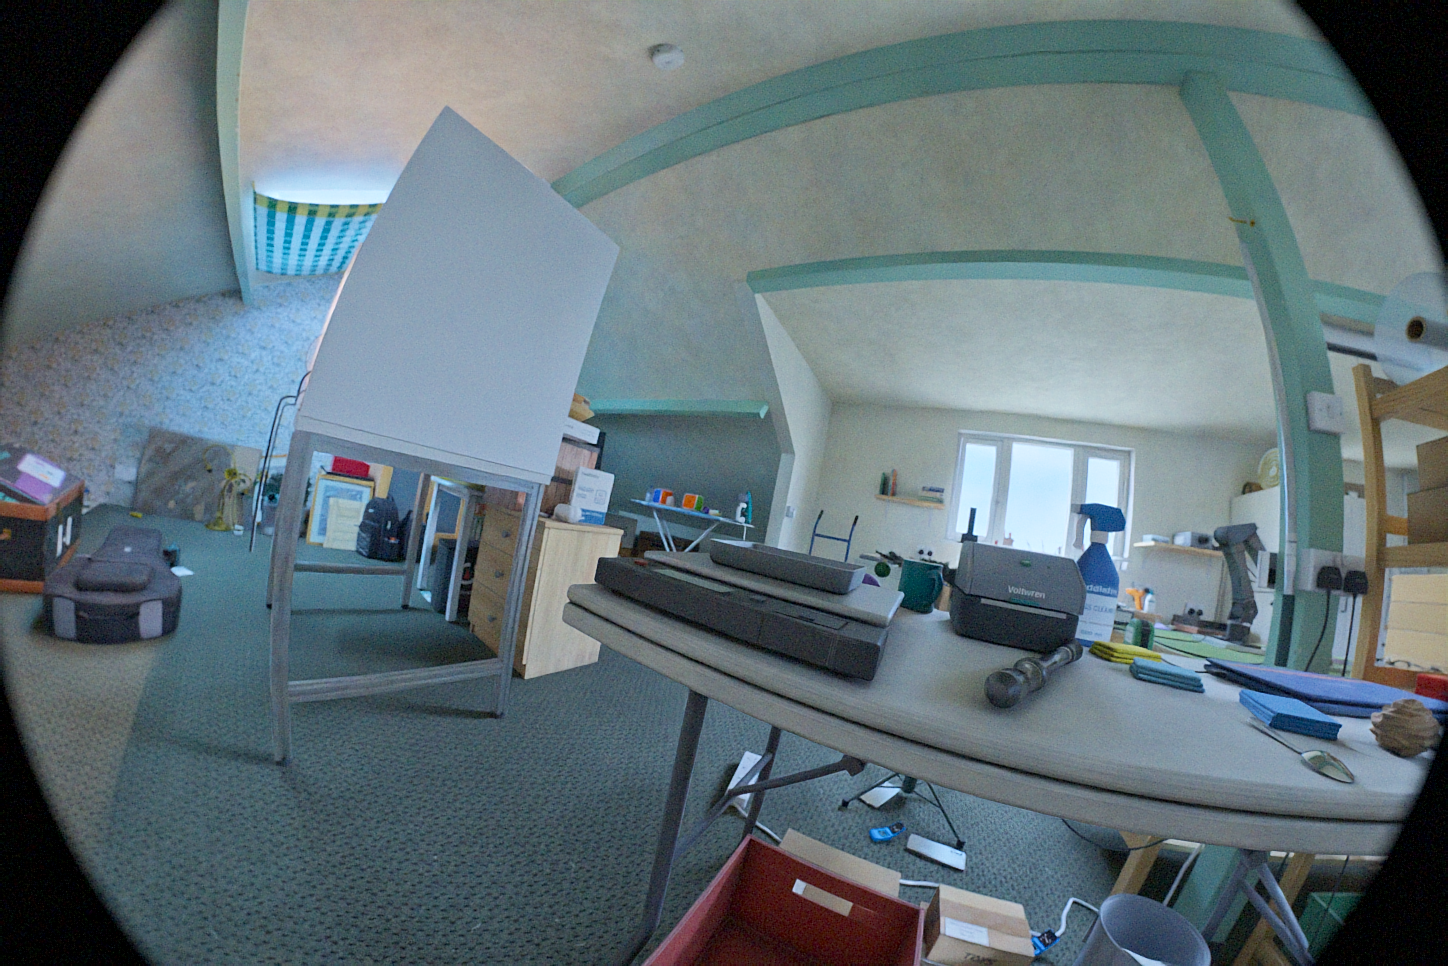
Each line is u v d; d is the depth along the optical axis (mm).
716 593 341
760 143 1412
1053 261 1212
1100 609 504
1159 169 791
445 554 1777
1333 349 702
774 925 531
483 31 647
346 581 1702
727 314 2237
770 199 1604
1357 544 976
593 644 1725
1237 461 1853
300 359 2085
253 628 944
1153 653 390
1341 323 653
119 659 443
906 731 218
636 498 4905
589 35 775
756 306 2111
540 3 606
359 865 432
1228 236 777
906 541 3120
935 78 931
